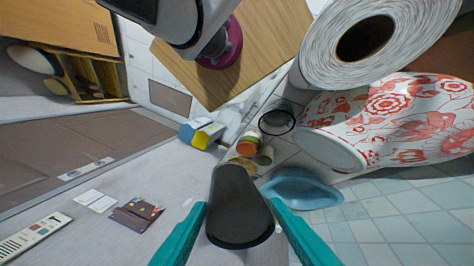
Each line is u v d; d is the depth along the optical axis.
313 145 0.257
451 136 0.135
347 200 0.438
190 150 1.255
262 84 1.014
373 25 0.116
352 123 0.176
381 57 0.117
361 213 0.379
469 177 0.263
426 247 0.251
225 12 0.215
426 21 0.097
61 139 0.876
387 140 0.160
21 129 0.836
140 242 0.590
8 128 0.812
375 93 0.159
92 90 1.296
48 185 0.645
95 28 0.966
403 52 0.111
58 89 1.074
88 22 0.919
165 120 1.557
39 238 0.484
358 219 0.375
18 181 0.618
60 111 1.082
